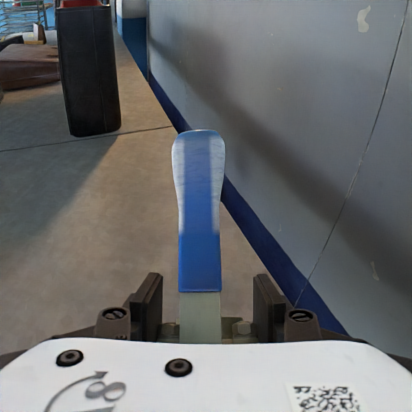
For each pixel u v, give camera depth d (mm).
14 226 346
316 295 589
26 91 821
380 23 391
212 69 1040
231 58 889
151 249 344
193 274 103
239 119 888
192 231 115
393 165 395
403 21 355
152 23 1944
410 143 365
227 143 993
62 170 481
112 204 417
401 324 378
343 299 506
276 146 711
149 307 92
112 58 563
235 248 355
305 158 606
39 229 349
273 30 663
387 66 391
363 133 449
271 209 760
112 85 581
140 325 84
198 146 140
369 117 434
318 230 576
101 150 556
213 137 144
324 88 530
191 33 1207
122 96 828
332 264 536
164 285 296
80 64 532
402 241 380
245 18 777
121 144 584
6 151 513
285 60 637
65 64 514
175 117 1623
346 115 483
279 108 682
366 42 422
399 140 382
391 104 391
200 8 1078
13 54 833
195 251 109
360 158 459
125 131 637
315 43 537
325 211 553
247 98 825
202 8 1060
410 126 363
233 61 879
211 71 1051
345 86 478
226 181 1041
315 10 522
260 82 749
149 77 2257
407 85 362
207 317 92
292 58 612
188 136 145
